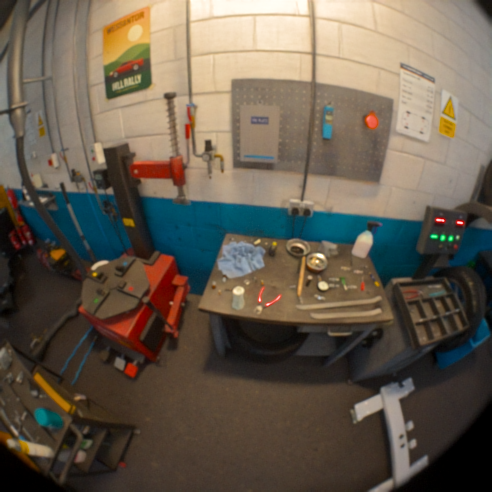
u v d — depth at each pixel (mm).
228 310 807
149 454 474
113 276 1184
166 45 797
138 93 976
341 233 1160
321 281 887
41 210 1157
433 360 712
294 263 1050
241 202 1213
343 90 734
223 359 1272
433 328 495
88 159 1314
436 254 673
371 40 547
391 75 611
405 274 1197
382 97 681
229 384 1077
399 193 917
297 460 441
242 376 1135
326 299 812
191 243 1496
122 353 1124
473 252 853
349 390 863
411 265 1141
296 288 894
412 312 633
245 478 352
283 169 1027
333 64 693
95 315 888
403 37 450
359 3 437
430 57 431
